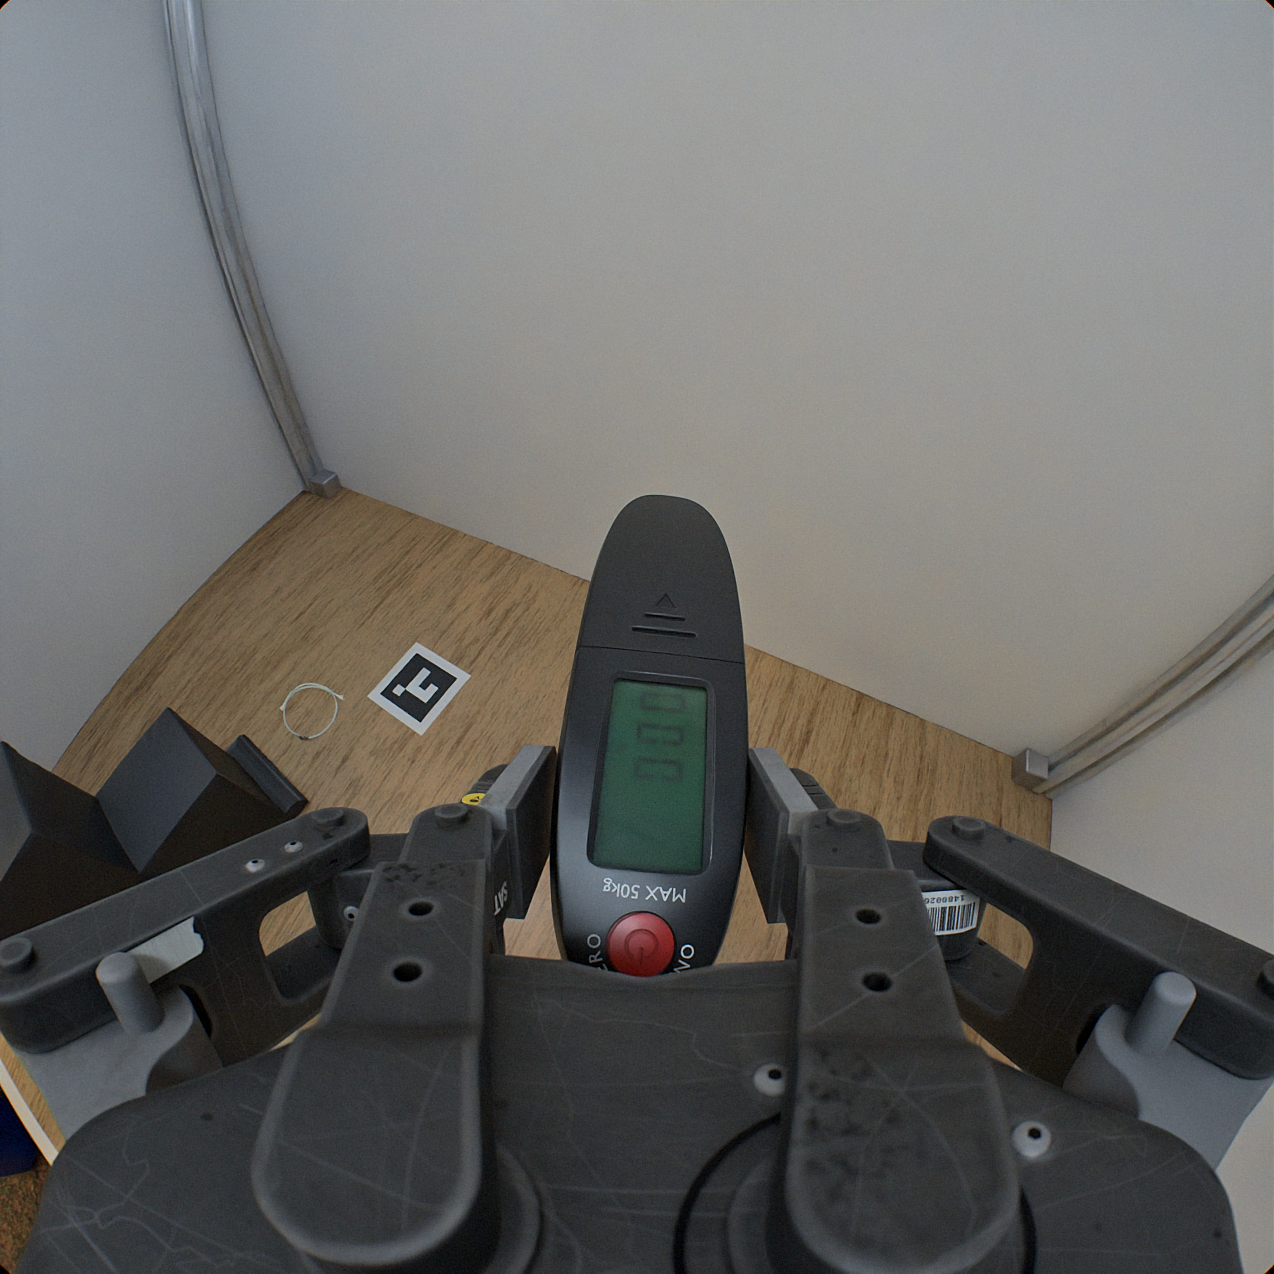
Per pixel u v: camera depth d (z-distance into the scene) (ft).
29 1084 0.471
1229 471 0.549
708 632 0.397
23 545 0.875
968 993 0.169
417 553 1.793
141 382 1.090
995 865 0.172
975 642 1.194
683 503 0.542
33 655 0.990
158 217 0.834
